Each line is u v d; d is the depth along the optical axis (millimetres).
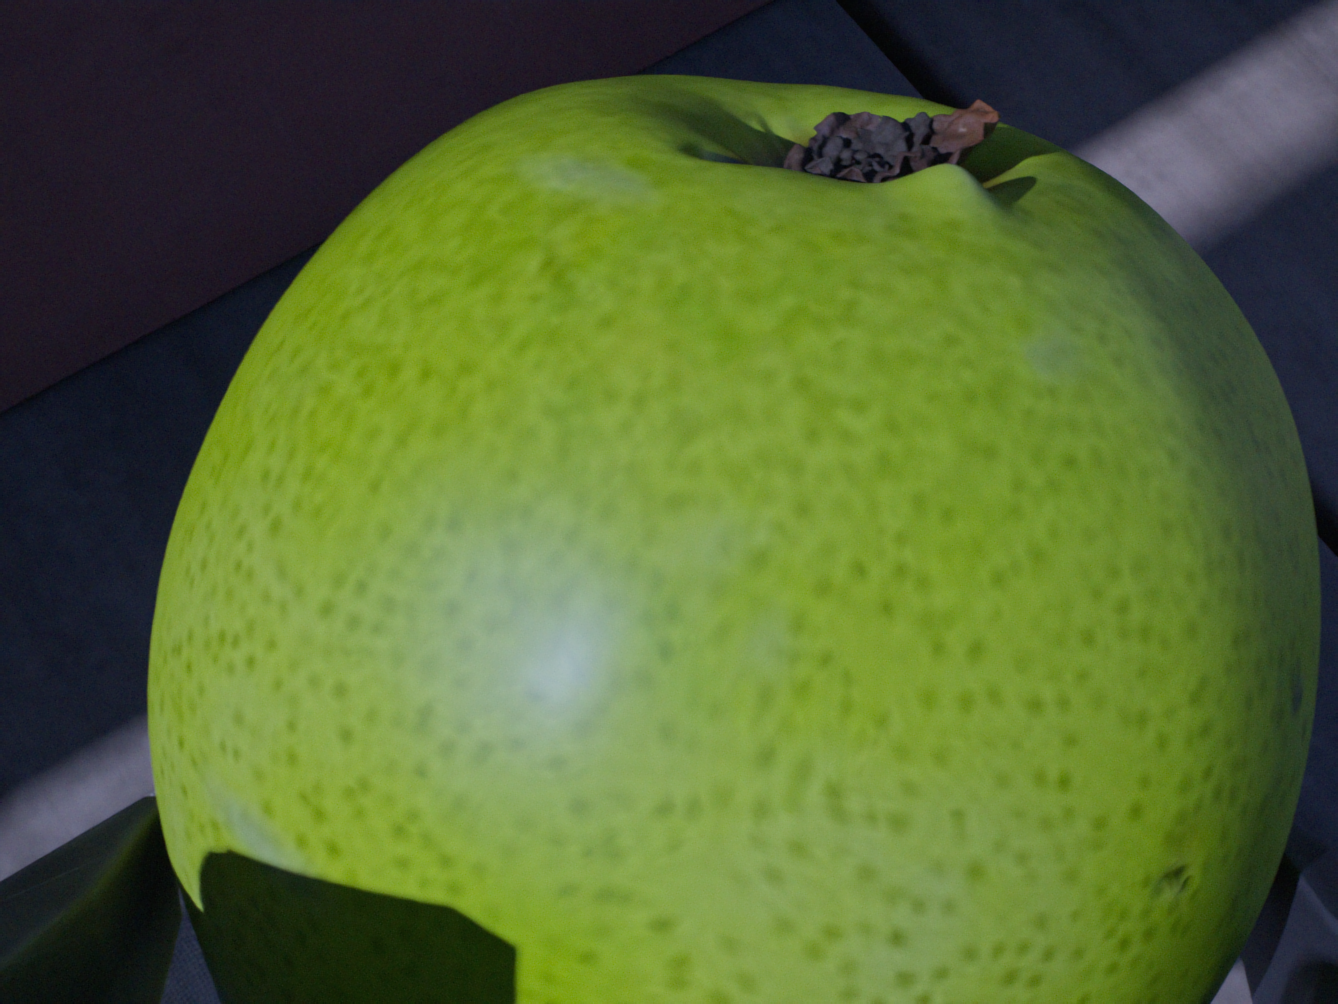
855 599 87
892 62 325
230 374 279
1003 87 315
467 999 94
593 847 89
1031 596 89
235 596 99
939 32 319
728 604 87
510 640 89
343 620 93
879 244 94
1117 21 324
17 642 259
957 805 88
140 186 247
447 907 92
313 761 95
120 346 275
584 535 88
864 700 87
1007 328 92
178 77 234
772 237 93
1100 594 90
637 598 88
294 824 97
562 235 94
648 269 92
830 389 89
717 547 87
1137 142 313
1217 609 95
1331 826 266
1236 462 99
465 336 93
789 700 87
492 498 90
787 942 89
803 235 94
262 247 277
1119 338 95
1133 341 96
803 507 87
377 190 112
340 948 97
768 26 316
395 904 94
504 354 92
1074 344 93
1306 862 115
